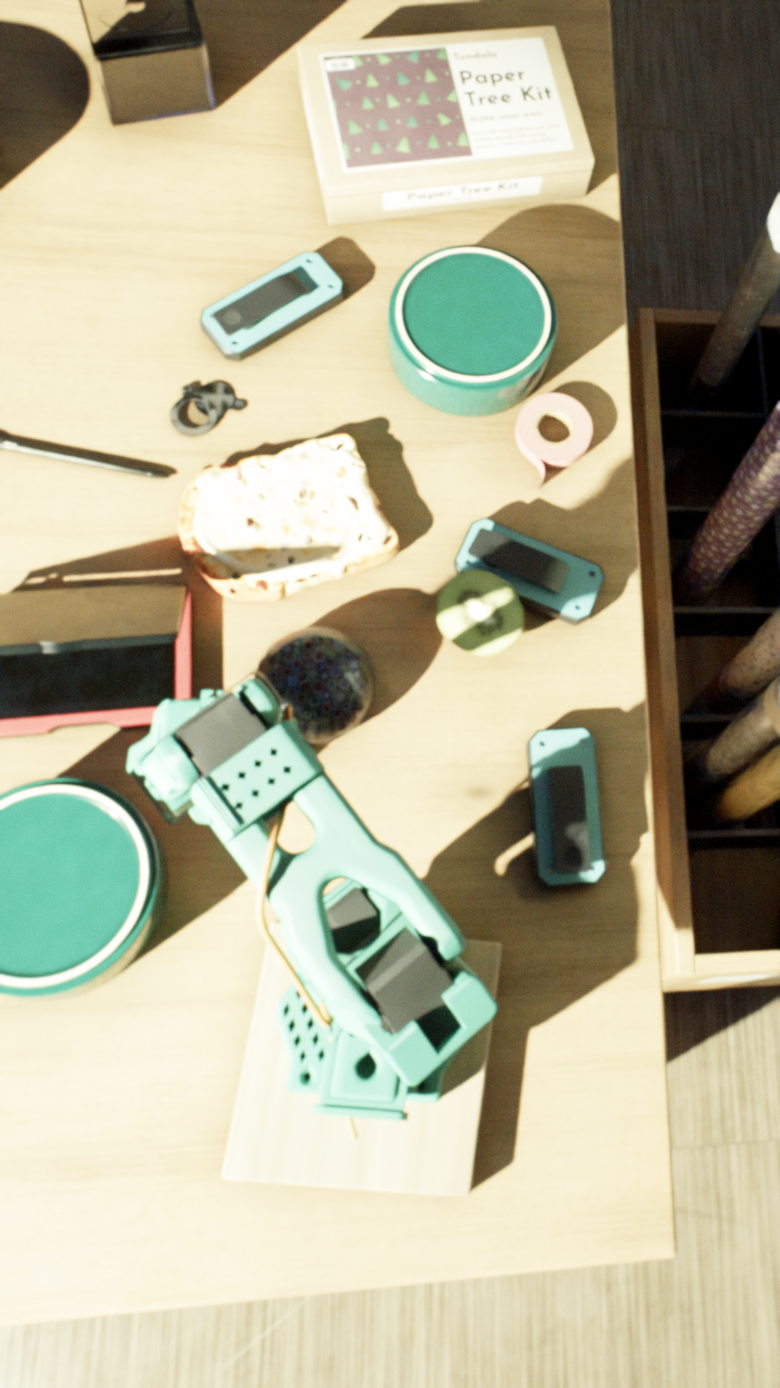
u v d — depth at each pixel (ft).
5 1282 2.421
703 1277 4.826
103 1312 2.433
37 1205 2.475
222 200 3.373
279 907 1.974
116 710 2.806
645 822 2.976
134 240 3.280
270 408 3.181
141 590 2.867
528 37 3.563
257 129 3.475
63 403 3.083
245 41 3.574
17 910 2.523
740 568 5.414
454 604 2.969
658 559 4.397
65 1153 2.516
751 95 7.017
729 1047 5.150
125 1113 2.560
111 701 2.809
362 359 3.279
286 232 3.374
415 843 2.860
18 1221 2.460
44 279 3.193
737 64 7.081
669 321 4.766
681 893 3.992
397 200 3.381
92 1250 2.465
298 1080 2.538
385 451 3.197
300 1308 4.545
